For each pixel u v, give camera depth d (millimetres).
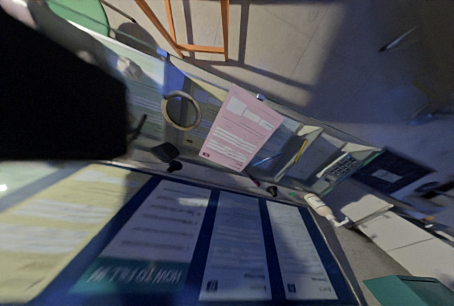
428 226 480
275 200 489
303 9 695
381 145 1283
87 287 182
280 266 302
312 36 764
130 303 185
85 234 225
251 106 282
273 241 349
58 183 272
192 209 336
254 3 678
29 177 262
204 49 701
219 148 351
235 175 422
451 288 358
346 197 677
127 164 367
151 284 206
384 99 1003
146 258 228
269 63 842
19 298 158
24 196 236
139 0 412
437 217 1679
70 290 175
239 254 290
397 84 938
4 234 192
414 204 1778
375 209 552
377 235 534
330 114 1069
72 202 254
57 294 169
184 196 359
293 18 716
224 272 254
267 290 256
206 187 417
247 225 358
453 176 1613
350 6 692
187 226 298
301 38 769
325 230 555
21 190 241
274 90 945
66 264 192
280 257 319
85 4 511
